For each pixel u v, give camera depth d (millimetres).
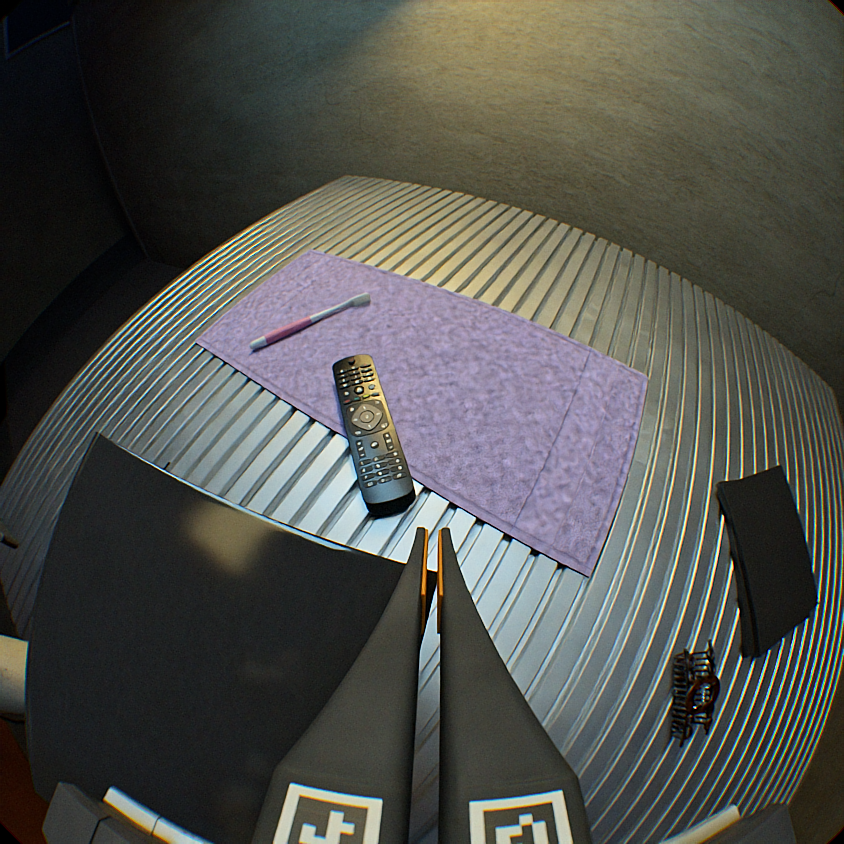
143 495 109
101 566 89
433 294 501
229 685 88
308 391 404
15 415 1334
